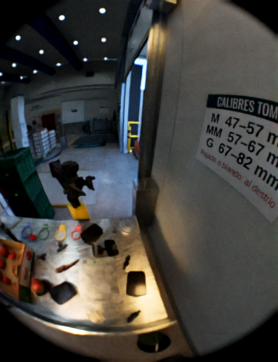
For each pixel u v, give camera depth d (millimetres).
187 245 571
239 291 173
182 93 533
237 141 285
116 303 252
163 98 764
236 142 290
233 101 262
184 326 343
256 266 164
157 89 815
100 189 2243
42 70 6522
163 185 896
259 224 205
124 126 3585
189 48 355
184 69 459
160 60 673
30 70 6261
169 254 797
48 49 4168
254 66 129
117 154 3967
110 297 264
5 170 680
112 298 261
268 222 176
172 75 586
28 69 5723
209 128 400
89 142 5162
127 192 2249
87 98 6063
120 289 312
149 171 1208
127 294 279
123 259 439
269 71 91
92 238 482
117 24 3622
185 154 591
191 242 537
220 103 318
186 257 568
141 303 263
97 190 2200
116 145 4900
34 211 1042
